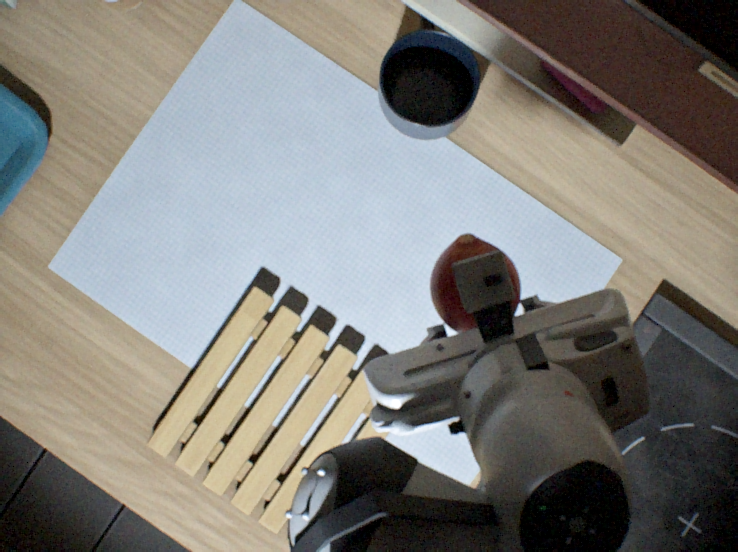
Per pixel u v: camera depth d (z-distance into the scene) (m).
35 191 1.361
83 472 1.350
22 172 1.348
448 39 1.287
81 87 1.366
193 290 1.356
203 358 1.354
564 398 0.955
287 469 1.350
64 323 1.356
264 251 1.358
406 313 1.355
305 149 1.362
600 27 0.781
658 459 1.346
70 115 1.365
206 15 1.369
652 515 1.344
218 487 1.331
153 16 1.369
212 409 1.334
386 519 0.917
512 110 1.364
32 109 1.351
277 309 1.356
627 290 1.357
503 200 1.360
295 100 1.364
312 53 1.366
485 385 1.005
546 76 1.149
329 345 1.354
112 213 1.360
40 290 1.357
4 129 1.360
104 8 1.369
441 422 1.085
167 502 1.349
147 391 1.353
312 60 1.366
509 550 0.913
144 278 1.357
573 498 0.888
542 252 1.358
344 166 1.361
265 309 1.337
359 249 1.358
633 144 1.363
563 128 1.364
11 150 1.359
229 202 1.360
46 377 1.354
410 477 0.938
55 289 1.357
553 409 0.939
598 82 0.780
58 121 1.364
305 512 0.933
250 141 1.363
